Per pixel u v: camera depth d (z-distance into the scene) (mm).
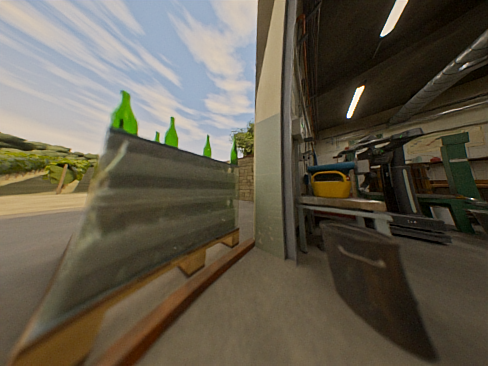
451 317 640
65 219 2246
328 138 4231
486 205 2021
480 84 3112
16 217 2780
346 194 874
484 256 1329
